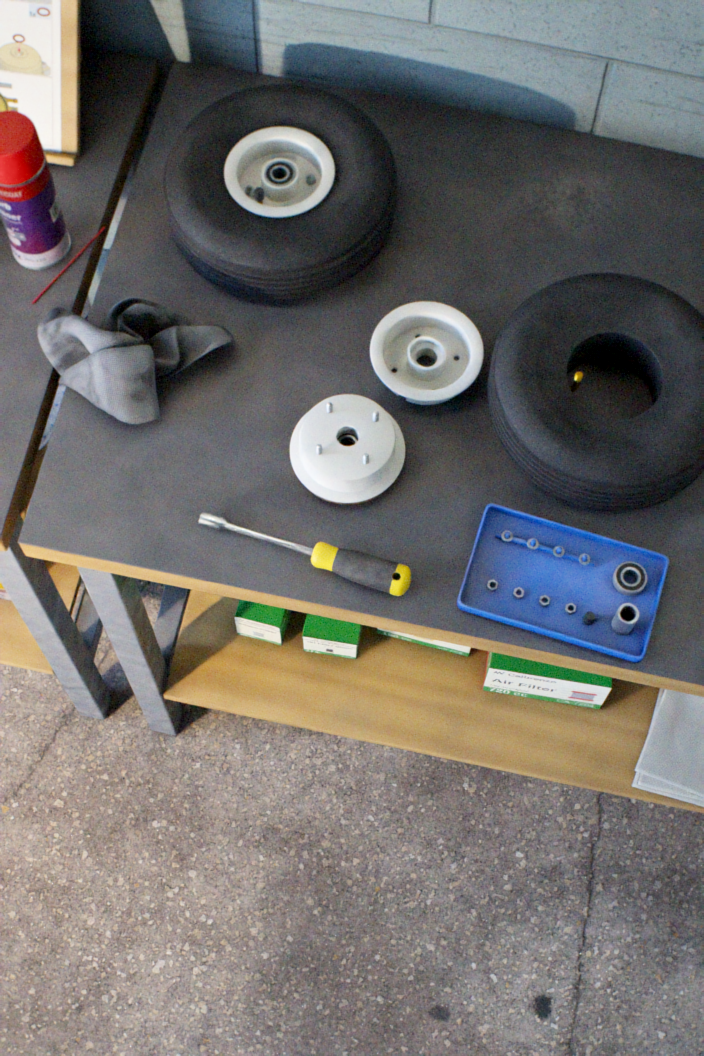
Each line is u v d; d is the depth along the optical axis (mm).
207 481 1599
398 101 1730
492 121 1723
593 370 1633
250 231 1588
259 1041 2306
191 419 1618
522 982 2329
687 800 2168
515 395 1535
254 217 1603
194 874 2376
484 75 1661
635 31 1533
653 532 1582
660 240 1678
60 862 2381
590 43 1568
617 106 1660
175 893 2368
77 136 1679
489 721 2204
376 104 1729
